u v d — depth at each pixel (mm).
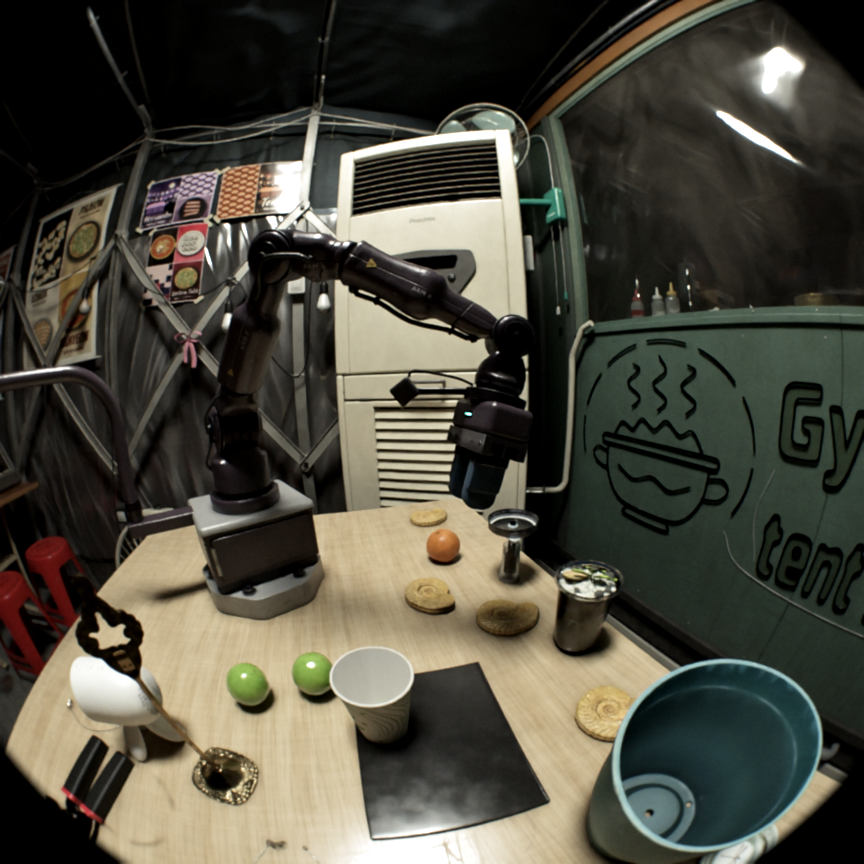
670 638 881
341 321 1033
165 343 2247
